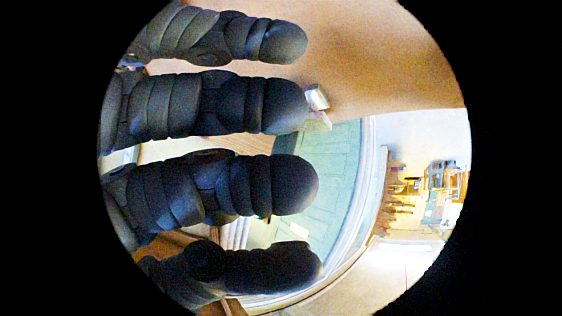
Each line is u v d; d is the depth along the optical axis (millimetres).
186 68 125
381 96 108
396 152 1865
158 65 84
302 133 1896
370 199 4887
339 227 928
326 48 82
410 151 1509
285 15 52
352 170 1078
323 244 951
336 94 146
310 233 1142
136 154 130
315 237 1074
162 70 105
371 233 1554
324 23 52
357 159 1072
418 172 2214
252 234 2189
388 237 2866
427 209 1523
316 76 127
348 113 176
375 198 1672
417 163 1743
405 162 2075
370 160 1017
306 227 1222
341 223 934
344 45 70
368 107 141
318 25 57
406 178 3444
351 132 1220
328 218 1071
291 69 127
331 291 814
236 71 144
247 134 324
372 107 137
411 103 79
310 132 1764
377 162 2883
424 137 890
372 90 108
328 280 833
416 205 2316
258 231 2072
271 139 365
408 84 60
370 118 1108
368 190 1030
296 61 112
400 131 1225
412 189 2918
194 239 218
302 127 162
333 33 61
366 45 56
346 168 1148
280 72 136
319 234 1054
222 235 283
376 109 136
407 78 55
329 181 1250
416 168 2033
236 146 306
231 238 297
